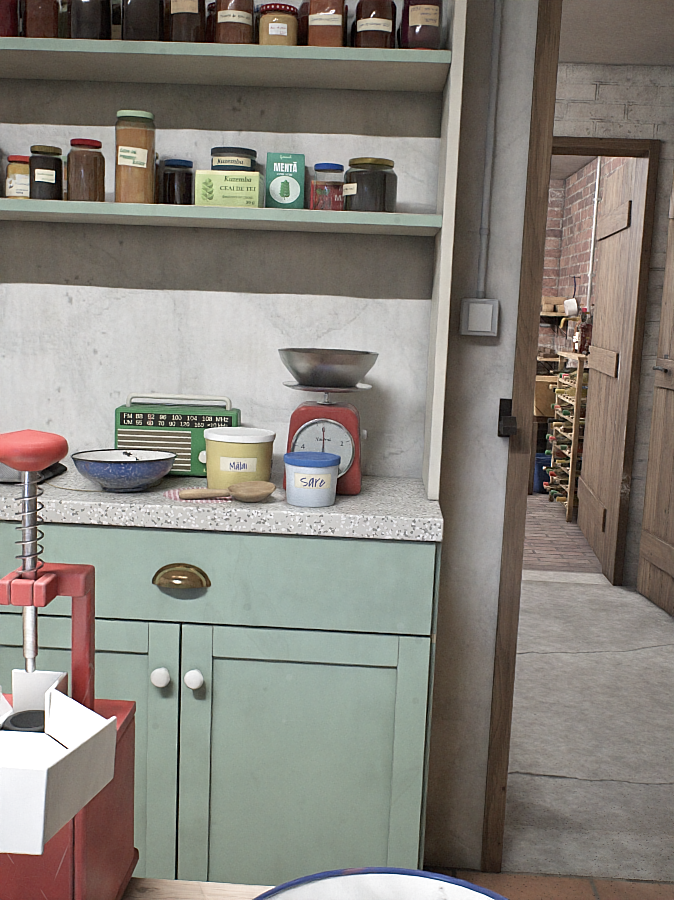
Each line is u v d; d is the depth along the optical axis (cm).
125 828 62.1
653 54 399.5
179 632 171.8
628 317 443.8
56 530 169.9
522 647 362.6
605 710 308.0
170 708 173.8
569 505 581.7
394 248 199.0
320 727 173.8
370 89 193.3
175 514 167.4
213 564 169.5
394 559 167.9
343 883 55.7
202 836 177.1
